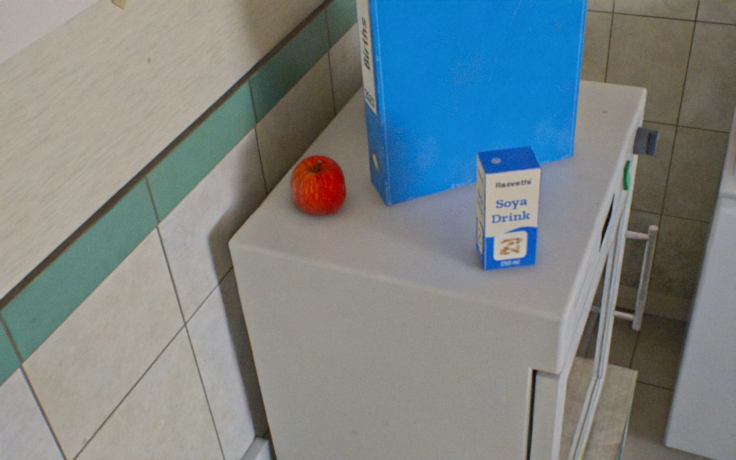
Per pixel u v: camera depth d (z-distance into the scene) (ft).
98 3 2.370
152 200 2.729
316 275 2.921
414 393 3.098
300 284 2.985
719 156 7.488
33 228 2.309
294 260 2.922
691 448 7.295
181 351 3.082
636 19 7.050
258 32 3.190
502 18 2.799
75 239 2.429
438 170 3.082
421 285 2.756
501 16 2.793
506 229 2.679
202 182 2.990
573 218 2.965
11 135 2.172
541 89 3.023
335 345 3.114
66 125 2.348
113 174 2.575
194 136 2.871
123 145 2.591
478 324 2.747
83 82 2.377
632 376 4.849
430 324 2.839
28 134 2.225
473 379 2.920
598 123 3.438
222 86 3.035
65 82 2.312
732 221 5.818
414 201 3.113
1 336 2.228
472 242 2.903
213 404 3.384
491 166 2.570
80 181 2.445
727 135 7.341
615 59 7.334
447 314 2.777
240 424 3.639
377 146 3.001
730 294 6.184
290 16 3.392
